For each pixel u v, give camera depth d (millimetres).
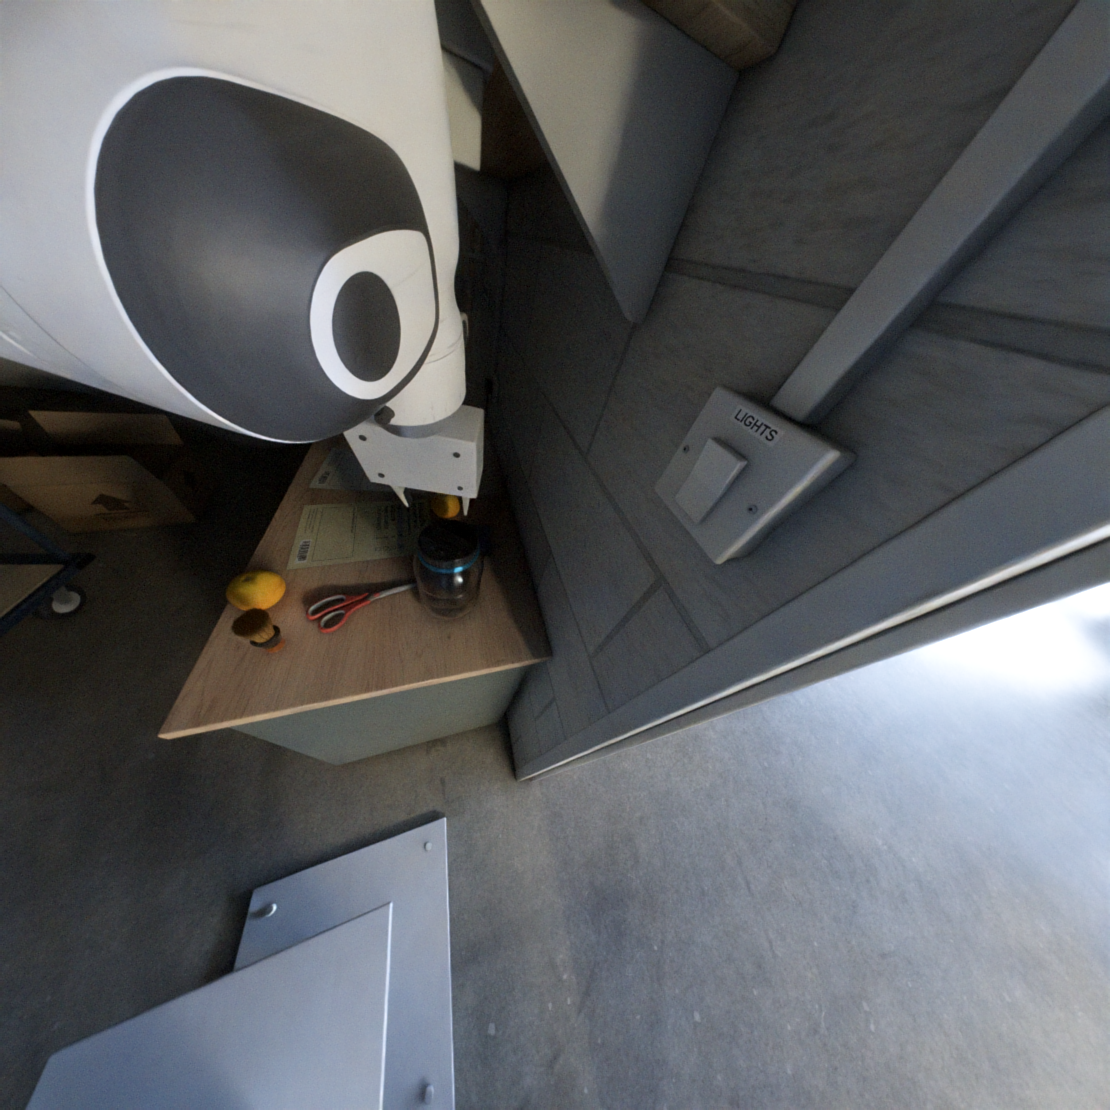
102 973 622
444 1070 624
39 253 54
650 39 177
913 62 127
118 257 55
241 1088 321
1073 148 95
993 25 109
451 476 282
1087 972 977
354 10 77
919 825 1180
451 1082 617
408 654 535
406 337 113
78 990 605
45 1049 561
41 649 964
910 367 131
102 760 827
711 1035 733
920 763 1368
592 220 230
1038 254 102
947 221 111
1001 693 1811
